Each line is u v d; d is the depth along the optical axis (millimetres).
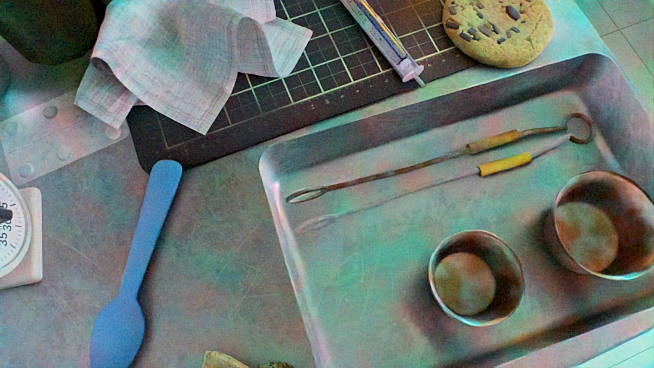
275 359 314
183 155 360
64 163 361
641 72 1385
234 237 342
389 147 362
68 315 324
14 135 370
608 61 335
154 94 371
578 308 322
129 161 362
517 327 319
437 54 390
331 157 355
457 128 368
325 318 321
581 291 326
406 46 392
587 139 357
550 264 333
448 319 321
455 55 389
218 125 368
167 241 341
